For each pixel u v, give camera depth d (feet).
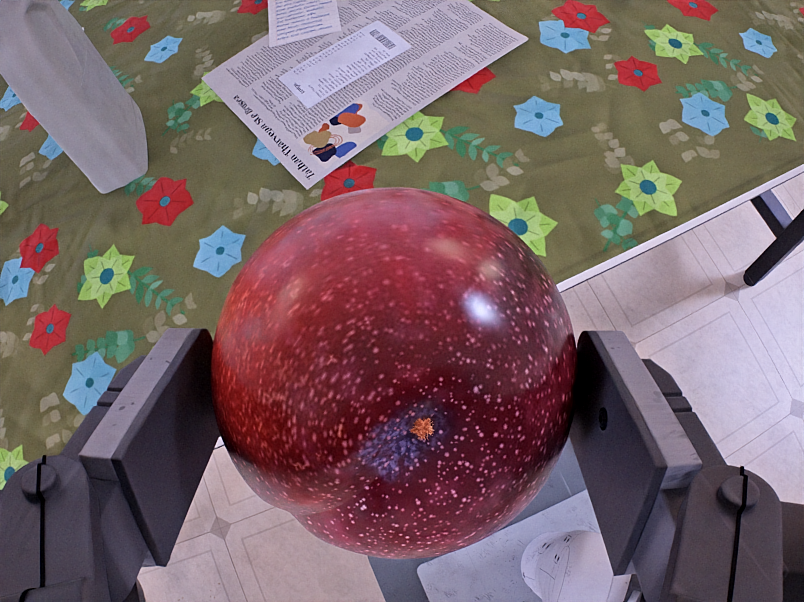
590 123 1.569
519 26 1.750
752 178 1.448
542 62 1.677
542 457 0.259
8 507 0.173
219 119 1.730
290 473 0.235
